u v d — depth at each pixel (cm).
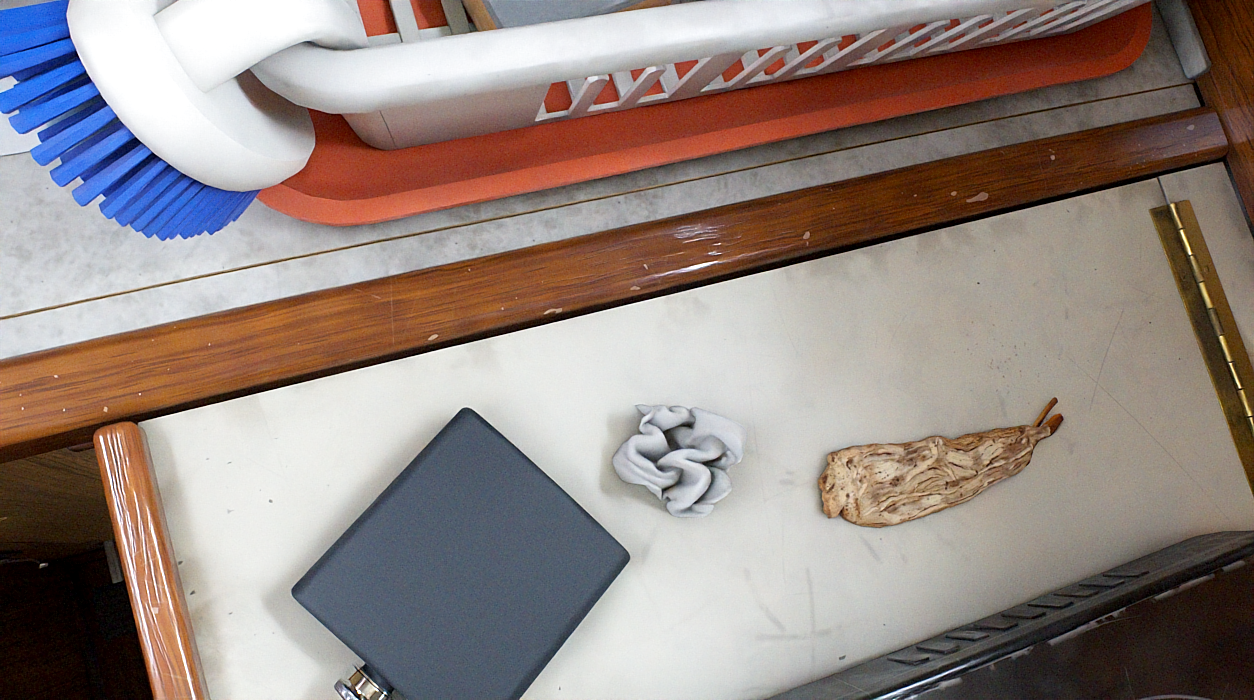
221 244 37.5
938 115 48.9
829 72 46.7
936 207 46.7
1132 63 53.8
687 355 42.1
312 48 26.5
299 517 36.2
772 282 44.1
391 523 34.9
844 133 47.0
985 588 44.0
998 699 36.4
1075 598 41.3
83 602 114.7
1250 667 40.1
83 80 22.6
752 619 40.5
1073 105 51.8
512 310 39.5
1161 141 52.0
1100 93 52.5
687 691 39.0
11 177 35.8
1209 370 50.5
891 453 43.5
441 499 35.5
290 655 35.1
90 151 22.5
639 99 42.6
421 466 35.7
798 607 41.2
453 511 35.4
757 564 41.0
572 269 40.6
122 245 36.4
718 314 43.0
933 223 47.0
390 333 37.9
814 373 43.7
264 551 35.6
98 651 114.6
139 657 115.7
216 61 23.2
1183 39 54.1
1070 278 49.1
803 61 42.6
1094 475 47.0
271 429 36.6
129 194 23.8
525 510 36.1
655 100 42.9
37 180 36.0
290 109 32.0
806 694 37.9
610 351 41.1
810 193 44.8
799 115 43.9
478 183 38.7
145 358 35.1
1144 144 51.6
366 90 26.8
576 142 41.9
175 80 22.5
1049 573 45.1
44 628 101.1
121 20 21.9
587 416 40.2
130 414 35.0
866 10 32.4
